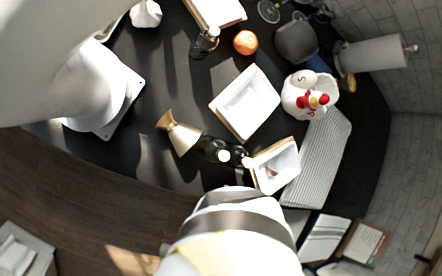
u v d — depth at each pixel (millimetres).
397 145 675
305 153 431
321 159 464
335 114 457
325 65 438
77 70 104
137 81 285
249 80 332
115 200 1085
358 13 359
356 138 554
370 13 329
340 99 493
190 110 327
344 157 526
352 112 529
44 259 640
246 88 338
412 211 449
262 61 375
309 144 434
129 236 1124
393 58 295
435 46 220
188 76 321
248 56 362
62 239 890
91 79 135
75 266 912
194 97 328
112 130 274
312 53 322
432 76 320
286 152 381
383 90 637
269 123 391
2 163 663
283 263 55
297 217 587
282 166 383
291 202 429
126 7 73
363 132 578
